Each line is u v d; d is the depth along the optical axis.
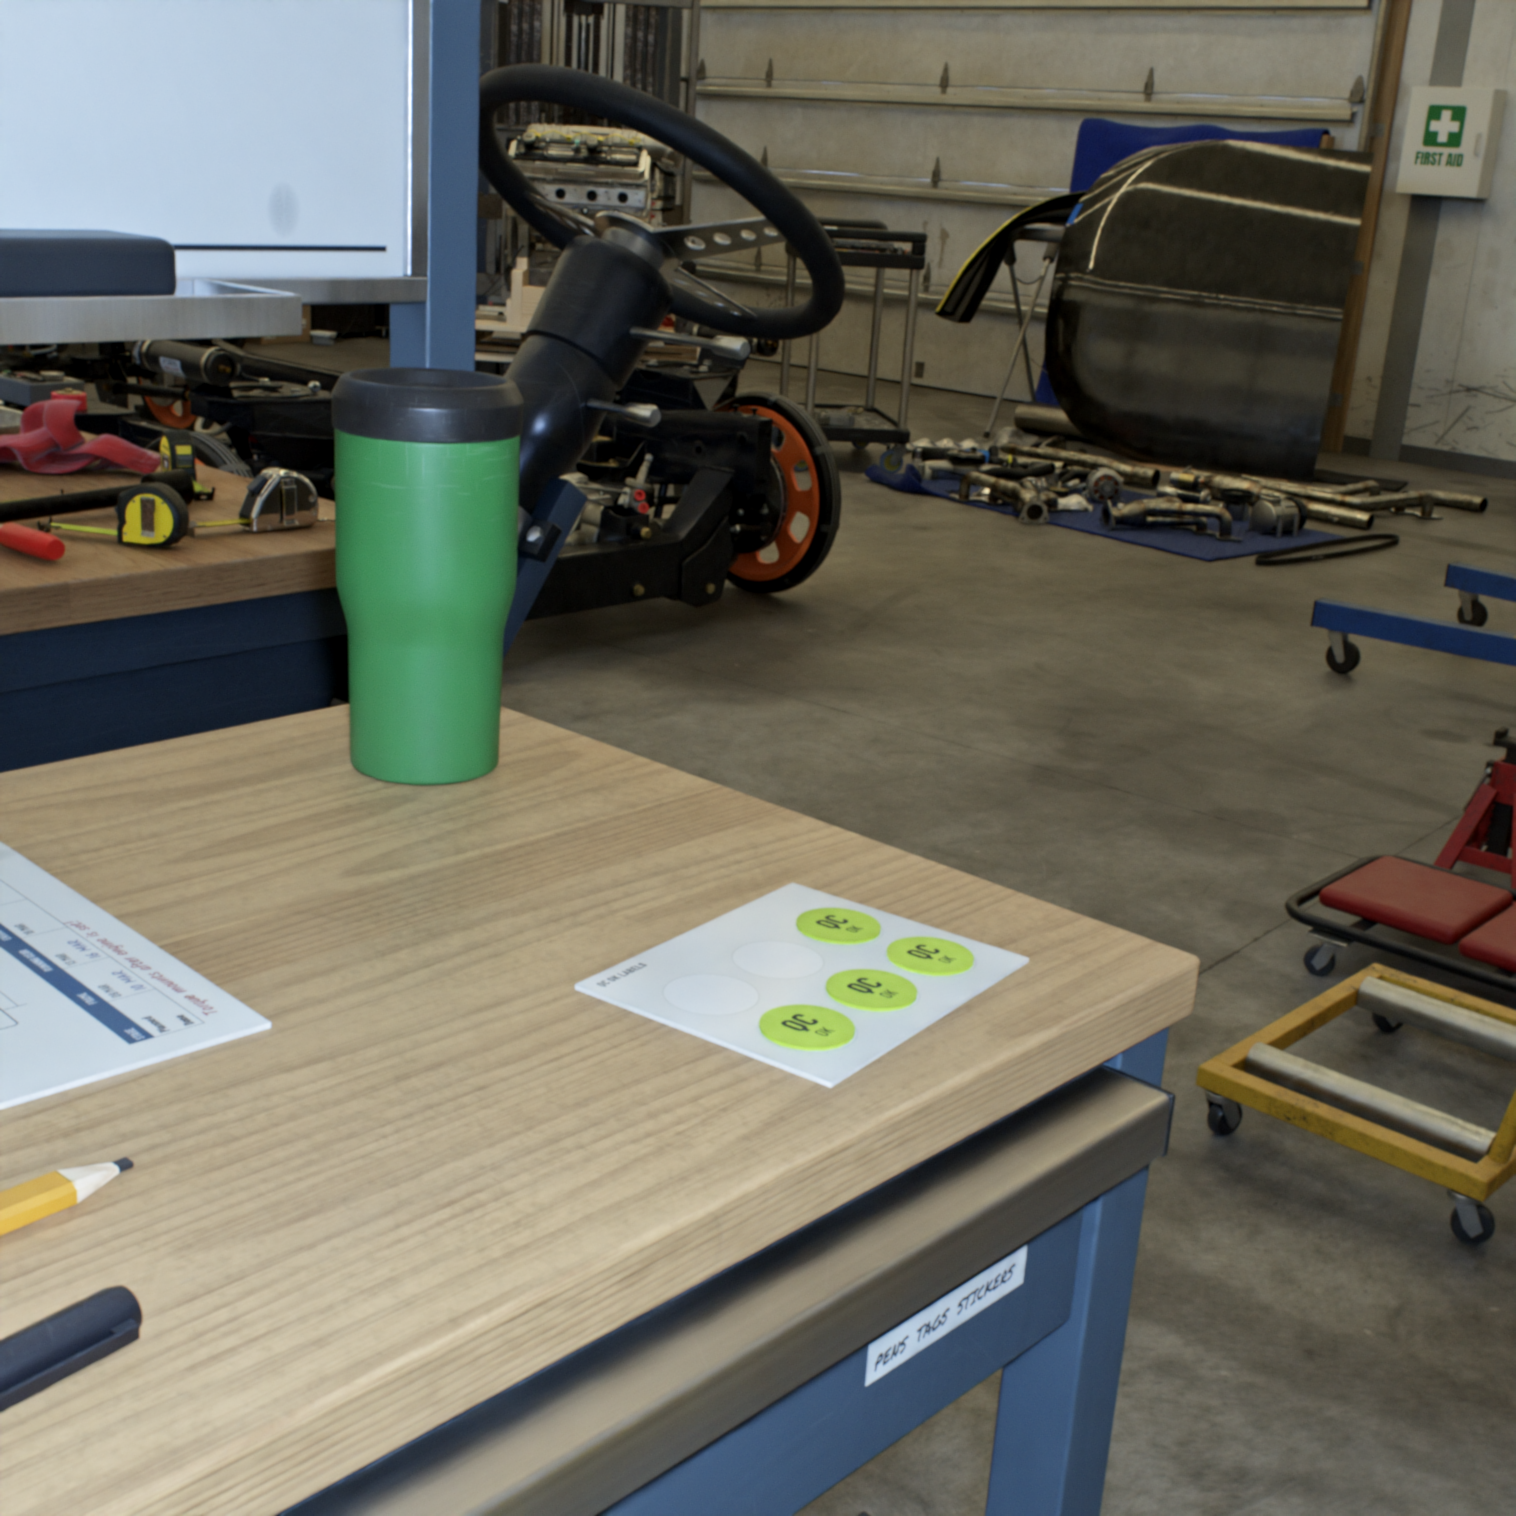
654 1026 0.630
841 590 5.664
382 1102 0.570
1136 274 8.306
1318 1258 2.307
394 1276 0.484
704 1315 0.531
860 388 10.568
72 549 1.743
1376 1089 2.494
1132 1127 0.657
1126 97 9.605
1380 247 8.951
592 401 1.547
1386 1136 2.403
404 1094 0.575
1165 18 9.381
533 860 0.767
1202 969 3.125
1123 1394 2.027
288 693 1.920
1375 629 4.972
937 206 10.506
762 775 3.950
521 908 0.718
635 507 4.949
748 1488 0.591
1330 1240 2.348
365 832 0.785
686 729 4.226
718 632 5.085
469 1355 0.467
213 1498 0.417
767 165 11.273
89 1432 0.420
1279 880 3.545
